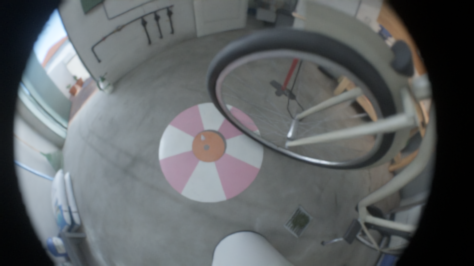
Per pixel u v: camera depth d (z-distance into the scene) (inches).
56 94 21.85
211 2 41.04
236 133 29.68
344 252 13.06
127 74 44.75
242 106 33.76
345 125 32.02
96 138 29.27
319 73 45.33
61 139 25.45
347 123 32.48
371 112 25.97
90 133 30.20
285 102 34.92
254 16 85.51
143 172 25.48
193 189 24.05
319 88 39.64
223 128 30.32
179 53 49.08
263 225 20.95
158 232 19.55
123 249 15.45
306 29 3.92
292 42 4.79
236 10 52.54
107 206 20.27
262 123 31.42
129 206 21.42
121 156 26.95
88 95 42.03
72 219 11.36
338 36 2.97
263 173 25.92
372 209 8.46
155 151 27.91
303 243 17.90
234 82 38.22
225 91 36.30
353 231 7.60
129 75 44.02
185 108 33.50
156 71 42.93
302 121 32.00
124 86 40.36
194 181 24.77
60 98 26.86
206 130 30.45
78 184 20.92
